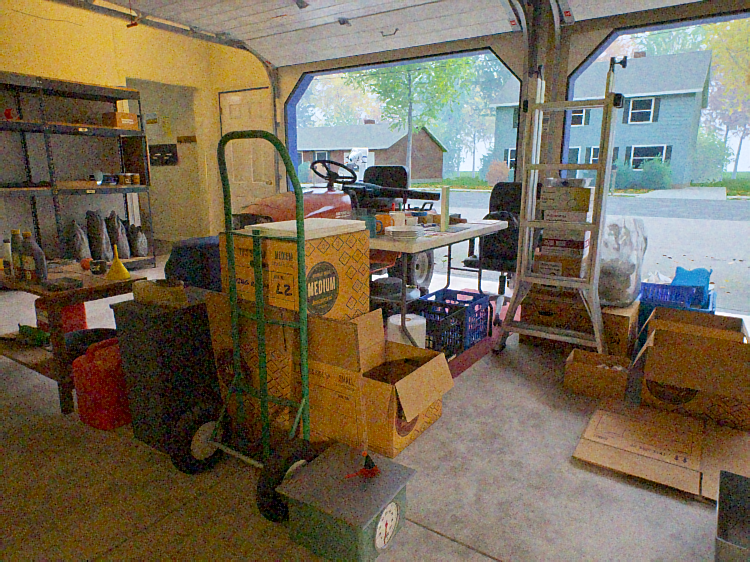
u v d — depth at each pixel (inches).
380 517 53.77
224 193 65.90
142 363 73.35
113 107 213.57
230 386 71.31
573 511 63.29
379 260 153.91
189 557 55.60
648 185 1084.34
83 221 209.28
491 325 127.26
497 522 61.20
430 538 58.49
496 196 151.42
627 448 75.87
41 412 88.35
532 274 112.42
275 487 57.67
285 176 234.08
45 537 58.70
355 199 144.27
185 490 67.04
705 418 85.20
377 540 54.37
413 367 88.41
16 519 61.70
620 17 147.94
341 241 80.48
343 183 153.89
